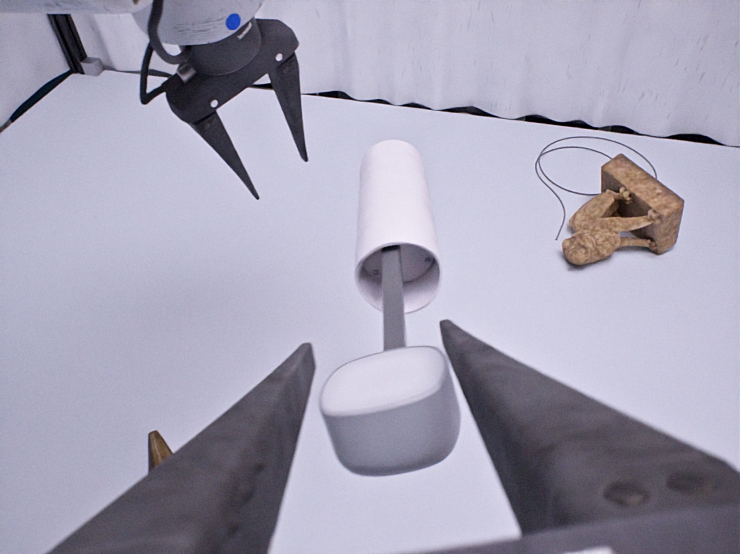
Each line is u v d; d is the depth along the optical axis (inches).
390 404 6.38
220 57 16.31
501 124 40.28
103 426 24.74
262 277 30.58
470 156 37.76
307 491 22.73
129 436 24.41
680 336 27.68
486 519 21.92
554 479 2.76
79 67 45.17
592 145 38.46
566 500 2.58
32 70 43.33
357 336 27.87
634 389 25.72
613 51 36.05
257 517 3.79
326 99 42.79
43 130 40.35
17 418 25.04
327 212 34.10
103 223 33.64
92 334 28.12
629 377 26.15
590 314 28.65
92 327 28.41
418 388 6.58
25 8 10.30
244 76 17.67
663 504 2.36
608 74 37.13
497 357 5.06
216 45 15.95
